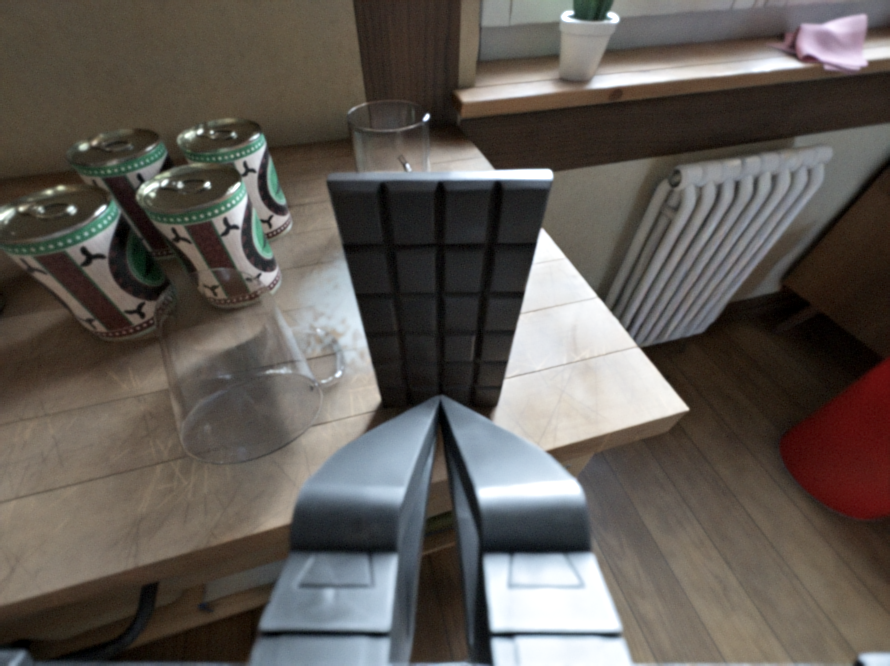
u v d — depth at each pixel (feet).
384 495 0.225
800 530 3.158
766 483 3.414
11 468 0.814
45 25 1.390
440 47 1.769
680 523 3.199
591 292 1.170
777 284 4.355
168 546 0.713
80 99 1.565
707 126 2.496
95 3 1.383
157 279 1.048
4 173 1.676
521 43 2.240
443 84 1.886
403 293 0.616
